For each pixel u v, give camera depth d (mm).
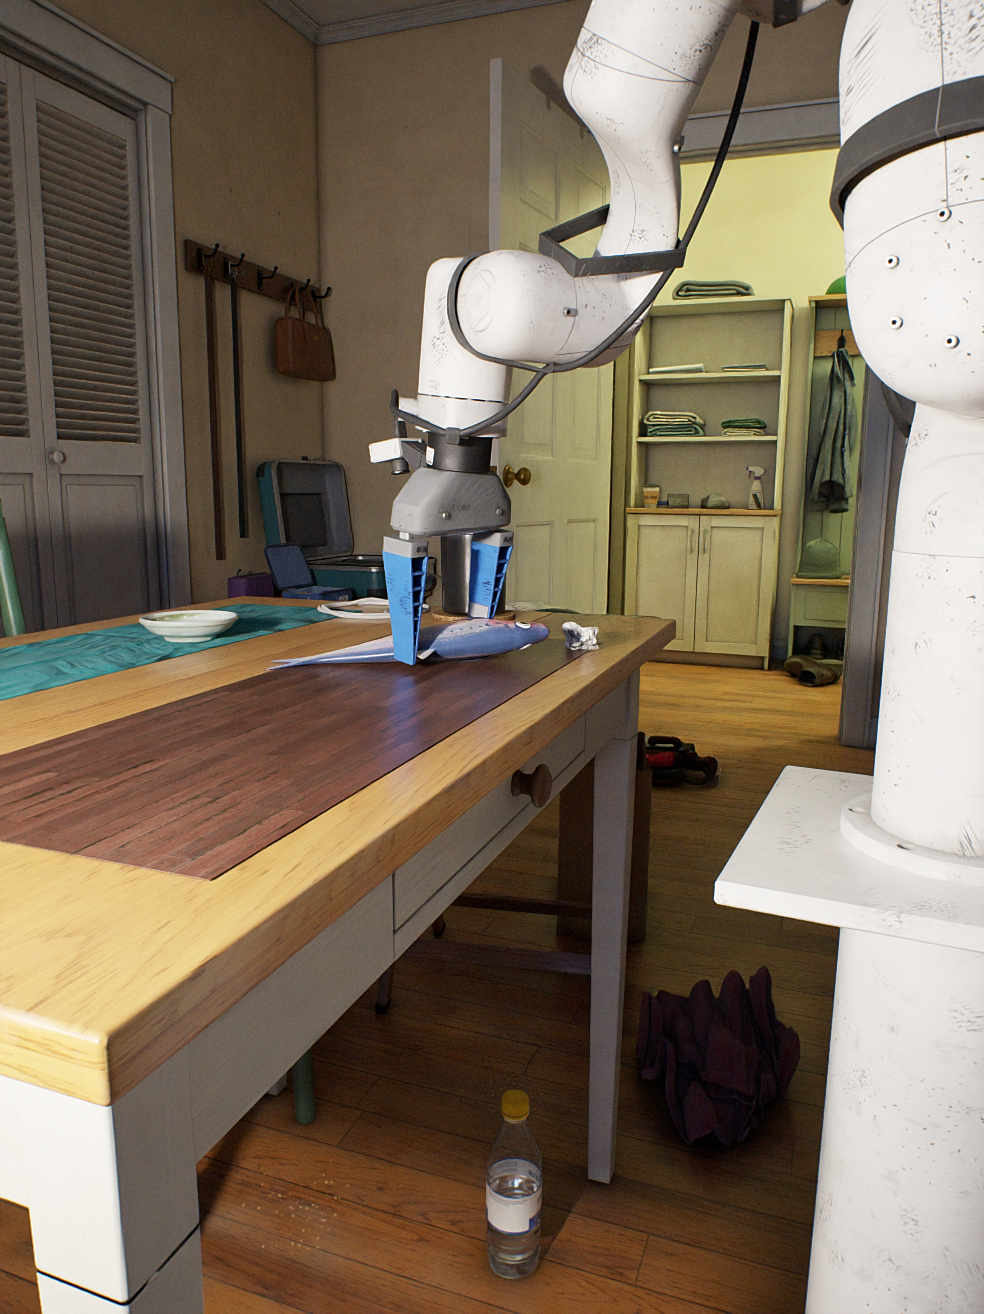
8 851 398
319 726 609
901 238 375
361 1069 1467
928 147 363
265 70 3340
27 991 287
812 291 4711
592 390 3273
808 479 4838
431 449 767
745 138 3133
